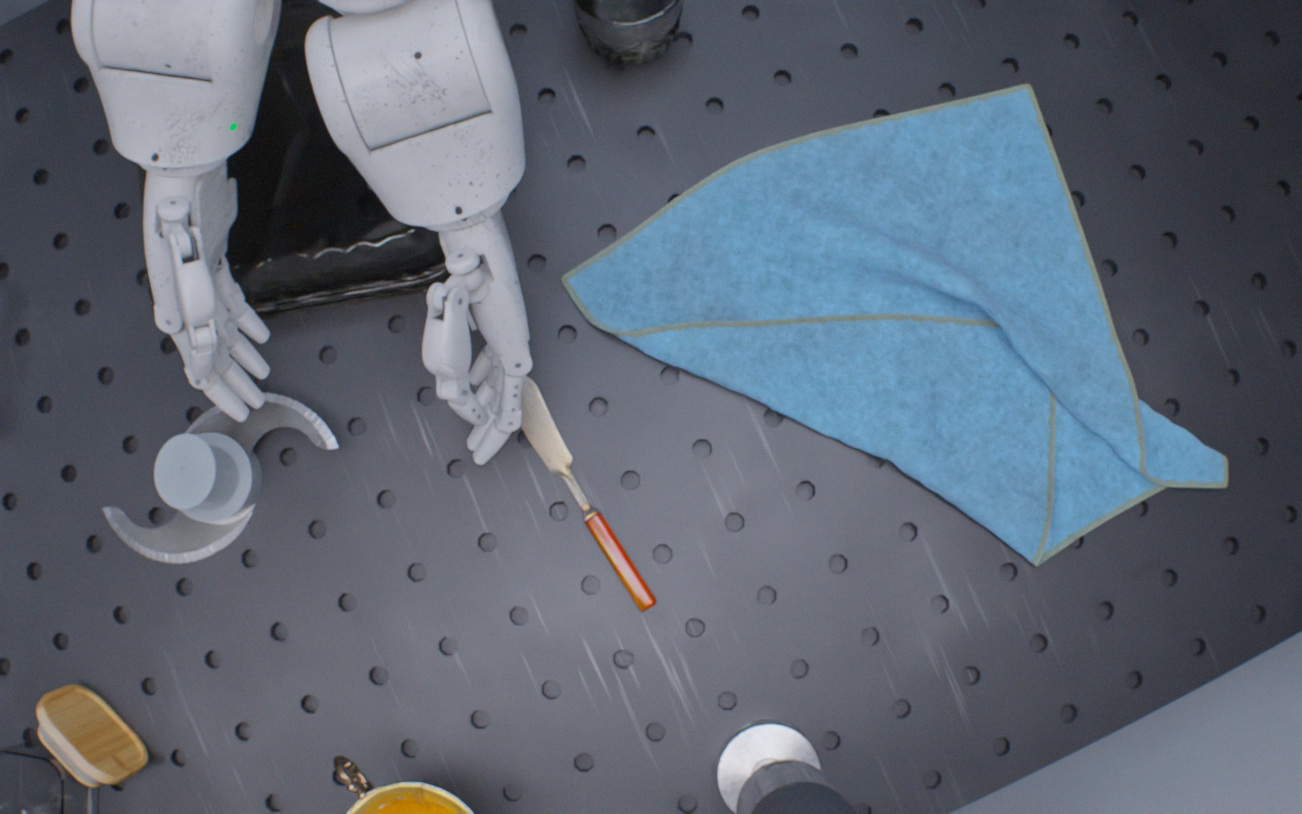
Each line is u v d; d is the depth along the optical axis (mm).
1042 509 982
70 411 1004
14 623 985
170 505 917
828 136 1026
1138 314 1014
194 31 717
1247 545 995
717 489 999
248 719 979
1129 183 1026
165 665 983
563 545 994
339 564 992
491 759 977
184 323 842
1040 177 1023
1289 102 1034
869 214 1018
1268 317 1014
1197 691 974
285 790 973
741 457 1002
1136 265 1019
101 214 1021
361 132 754
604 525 987
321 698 981
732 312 1011
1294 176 1027
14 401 1005
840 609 989
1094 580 992
